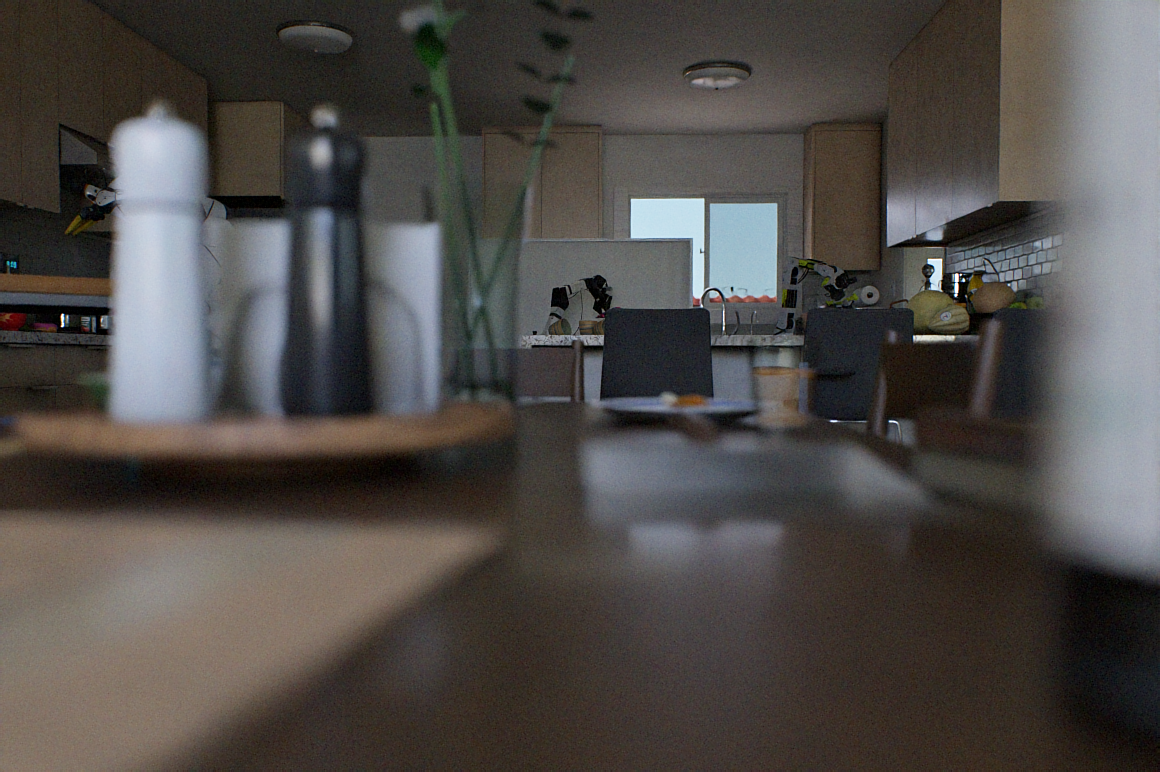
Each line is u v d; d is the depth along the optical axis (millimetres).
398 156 7524
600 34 5137
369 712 200
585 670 227
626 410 1085
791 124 7101
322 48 5106
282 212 6471
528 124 7115
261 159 6459
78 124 4538
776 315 7426
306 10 4791
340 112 6777
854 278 4992
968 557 358
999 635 257
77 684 205
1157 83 174
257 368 696
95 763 165
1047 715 199
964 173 4390
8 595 282
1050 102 3974
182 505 481
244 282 693
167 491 531
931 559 354
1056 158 201
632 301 6727
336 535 379
